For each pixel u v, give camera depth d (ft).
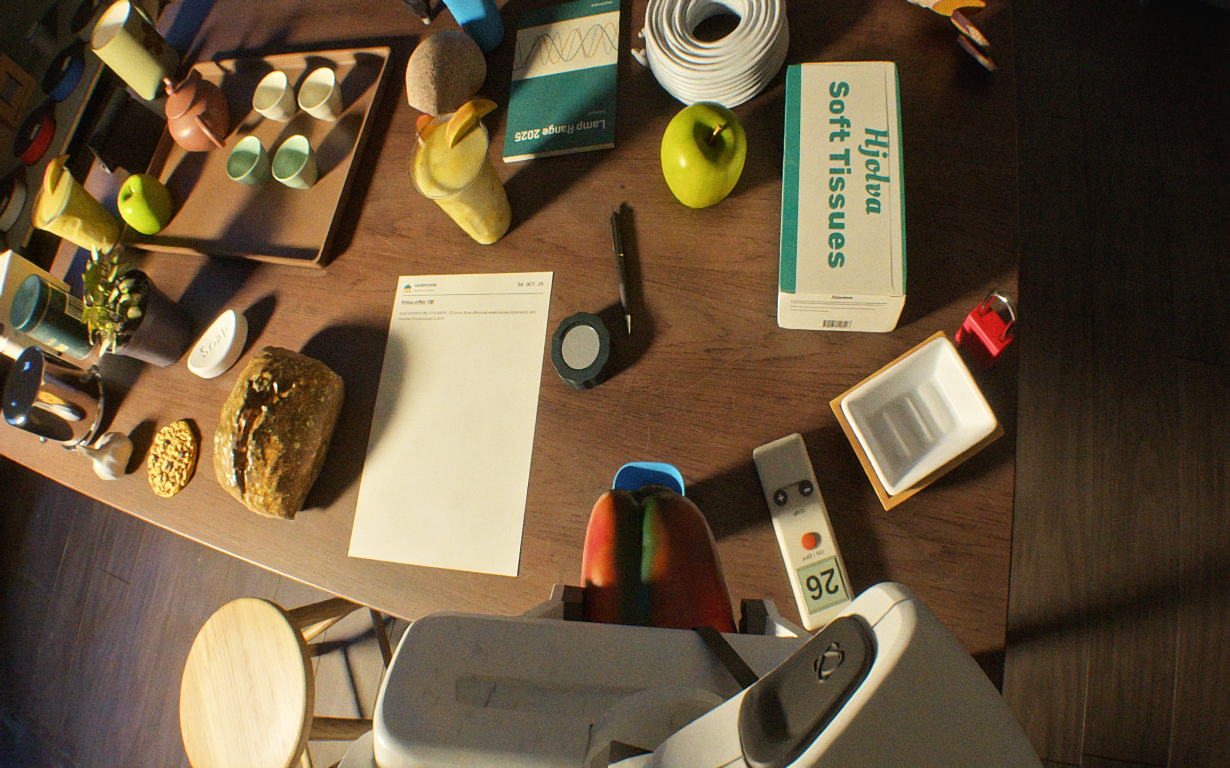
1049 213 4.377
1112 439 3.862
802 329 2.095
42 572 5.864
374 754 0.606
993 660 1.686
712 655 0.721
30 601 5.809
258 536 2.401
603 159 2.489
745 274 2.201
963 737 0.358
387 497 2.302
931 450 1.804
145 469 2.655
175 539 5.504
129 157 3.170
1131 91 4.458
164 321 2.630
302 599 5.003
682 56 2.307
